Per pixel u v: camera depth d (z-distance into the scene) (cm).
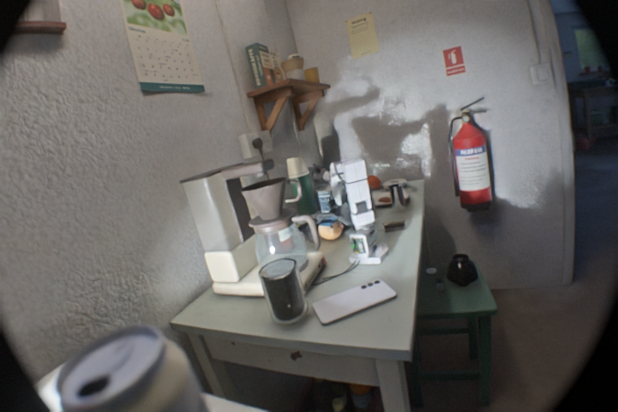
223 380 72.1
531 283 147.1
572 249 133.1
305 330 54.1
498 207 144.8
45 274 46.7
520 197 139.1
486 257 153.9
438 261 165.6
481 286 94.3
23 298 42.4
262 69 109.4
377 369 49.0
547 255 140.2
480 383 92.9
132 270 62.8
